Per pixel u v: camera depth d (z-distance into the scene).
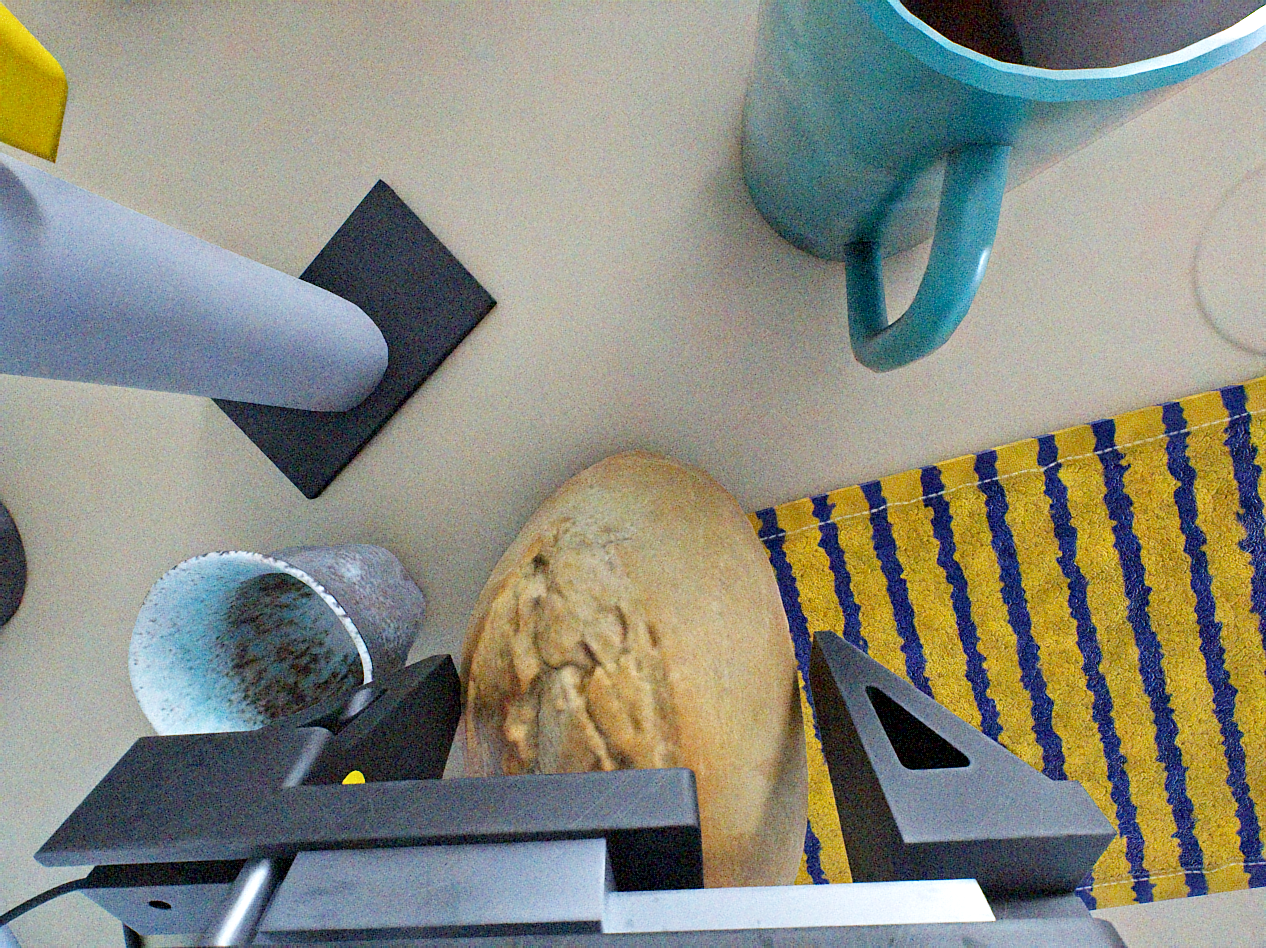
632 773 0.067
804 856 0.189
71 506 0.206
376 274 0.174
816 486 0.172
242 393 0.134
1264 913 0.177
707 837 0.103
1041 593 0.166
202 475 0.197
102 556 0.207
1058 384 0.159
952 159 0.084
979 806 0.082
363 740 0.086
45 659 0.218
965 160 0.082
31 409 0.201
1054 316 0.157
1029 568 0.165
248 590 0.161
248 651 0.167
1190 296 0.152
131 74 0.177
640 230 0.166
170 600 0.141
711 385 0.171
